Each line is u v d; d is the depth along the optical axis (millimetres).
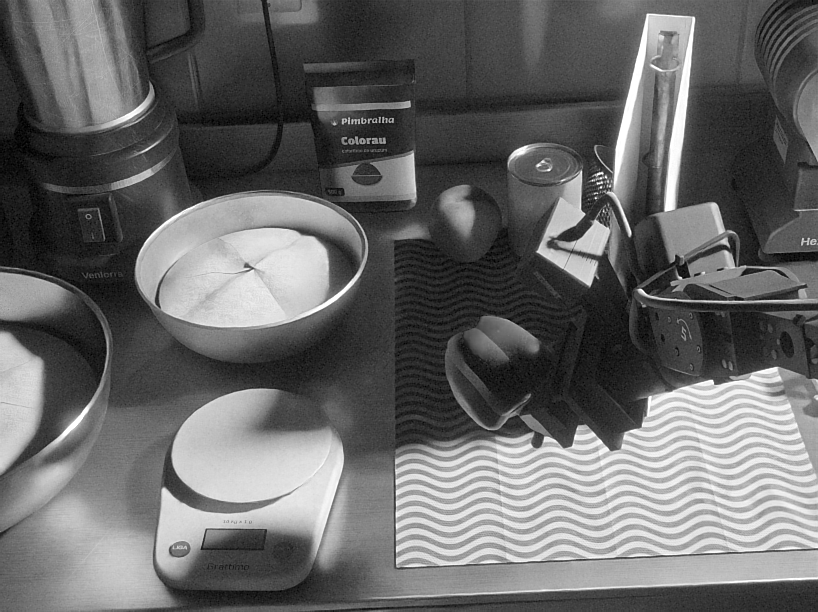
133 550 1112
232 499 1106
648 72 1242
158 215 1386
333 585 1071
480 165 1567
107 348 1156
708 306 748
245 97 1550
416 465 1172
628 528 1100
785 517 1100
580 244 891
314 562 1091
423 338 1313
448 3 1477
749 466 1149
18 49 1251
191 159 1564
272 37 1461
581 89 1550
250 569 1058
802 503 1112
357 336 1324
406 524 1117
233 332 1219
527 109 1530
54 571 1099
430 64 1526
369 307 1360
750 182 1437
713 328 801
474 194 1382
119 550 1113
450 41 1507
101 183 1327
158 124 1358
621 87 1549
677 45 1213
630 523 1104
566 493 1135
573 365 931
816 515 1100
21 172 1572
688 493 1128
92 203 1335
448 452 1183
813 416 1197
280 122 1526
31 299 1265
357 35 1501
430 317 1339
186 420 1188
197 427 1179
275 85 1498
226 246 1354
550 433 939
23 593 1082
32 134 1320
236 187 1558
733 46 1517
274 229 1393
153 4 1473
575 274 871
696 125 1544
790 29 1307
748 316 776
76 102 1286
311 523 1094
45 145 1318
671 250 876
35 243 1415
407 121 1420
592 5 1481
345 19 1488
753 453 1161
